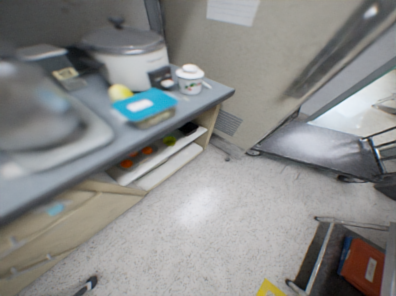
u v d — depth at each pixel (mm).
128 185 817
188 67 468
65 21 474
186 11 566
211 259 884
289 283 810
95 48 363
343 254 809
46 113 219
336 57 414
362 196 1207
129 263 849
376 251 796
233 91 570
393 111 2054
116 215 835
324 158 1098
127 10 563
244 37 516
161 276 822
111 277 807
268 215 1065
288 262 898
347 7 337
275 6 407
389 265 560
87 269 821
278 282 837
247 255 907
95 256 859
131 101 375
